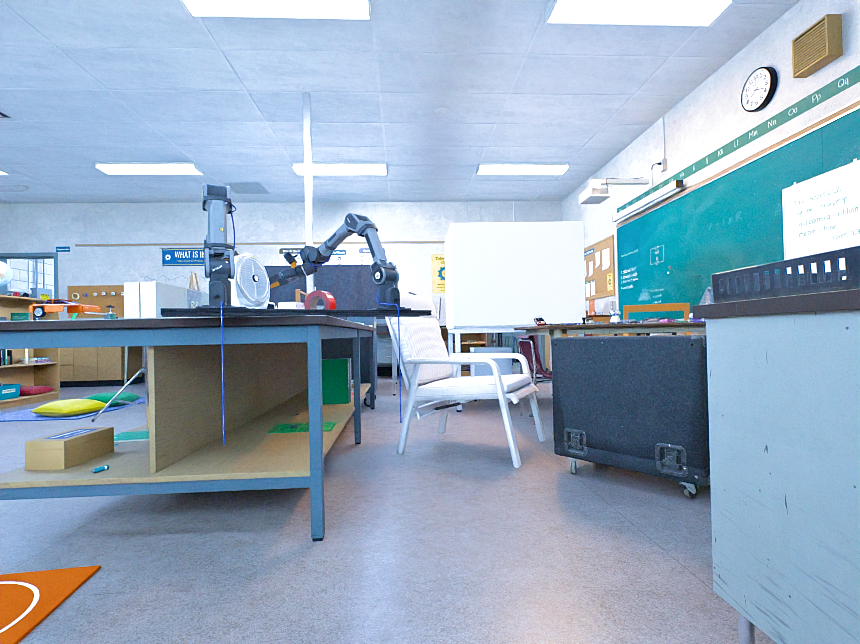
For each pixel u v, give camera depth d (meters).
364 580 1.280
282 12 3.062
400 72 3.929
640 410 1.916
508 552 1.425
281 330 1.534
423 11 3.194
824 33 2.884
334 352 4.347
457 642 1.015
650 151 5.086
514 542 1.492
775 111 3.387
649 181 5.097
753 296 0.873
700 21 3.242
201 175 6.302
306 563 1.384
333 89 4.181
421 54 3.684
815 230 3.050
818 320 0.721
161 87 4.085
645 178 5.179
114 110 4.472
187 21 3.243
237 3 2.971
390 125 4.922
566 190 7.325
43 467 1.605
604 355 2.035
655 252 5.007
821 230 3.006
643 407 1.906
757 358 0.847
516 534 1.551
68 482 1.482
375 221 7.711
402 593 1.212
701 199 4.222
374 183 6.785
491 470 2.280
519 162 6.053
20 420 4.016
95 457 1.751
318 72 3.905
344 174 6.379
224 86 4.092
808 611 0.750
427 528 1.615
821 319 0.716
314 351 1.532
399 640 1.026
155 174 6.224
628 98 4.454
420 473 2.255
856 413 0.663
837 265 0.702
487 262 3.996
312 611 1.141
